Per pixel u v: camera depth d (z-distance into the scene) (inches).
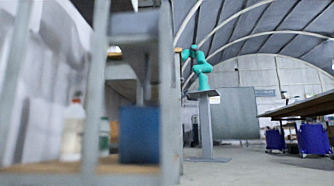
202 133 85.86
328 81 416.06
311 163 66.98
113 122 55.73
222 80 441.68
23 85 33.90
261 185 34.83
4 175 18.80
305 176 43.03
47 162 24.99
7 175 18.77
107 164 21.95
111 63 58.02
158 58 28.93
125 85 61.77
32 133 35.54
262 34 352.64
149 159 20.53
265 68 437.98
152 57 28.56
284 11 303.23
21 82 33.50
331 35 335.81
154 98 80.69
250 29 340.19
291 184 35.36
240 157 94.66
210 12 218.49
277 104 411.39
